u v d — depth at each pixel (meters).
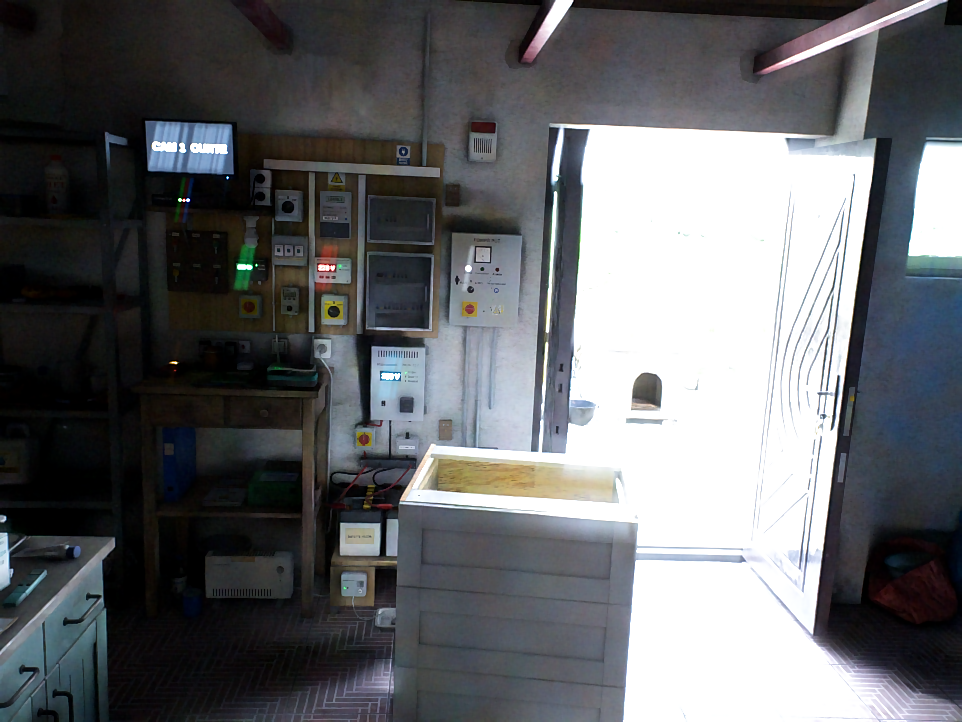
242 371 3.483
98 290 3.523
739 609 3.689
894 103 3.380
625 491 2.592
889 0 2.533
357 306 3.650
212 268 3.584
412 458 3.826
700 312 10.312
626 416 6.792
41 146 3.480
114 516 3.384
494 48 3.506
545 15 2.676
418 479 2.594
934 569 3.713
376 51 3.482
